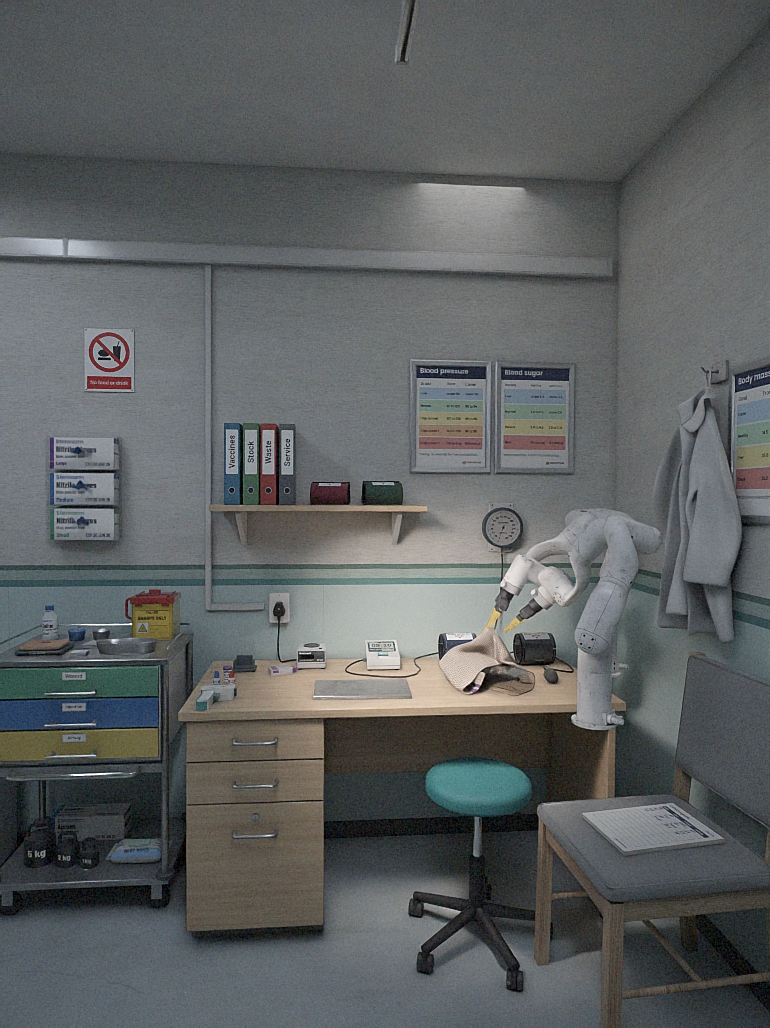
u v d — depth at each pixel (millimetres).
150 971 1925
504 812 1908
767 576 1804
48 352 2548
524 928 2125
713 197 2061
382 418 2663
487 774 2071
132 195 2561
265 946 2034
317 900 2039
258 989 1857
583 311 2723
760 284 1837
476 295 2684
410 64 1988
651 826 1792
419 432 2671
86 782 2595
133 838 2334
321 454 2645
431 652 2701
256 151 2494
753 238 1867
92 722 2098
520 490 2718
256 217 2603
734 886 1589
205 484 2593
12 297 2532
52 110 2235
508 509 2661
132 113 2250
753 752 1710
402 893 2309
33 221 2532
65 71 2029
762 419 1818
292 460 2421
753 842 1859
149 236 2570
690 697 1984
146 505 2592
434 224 2663
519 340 2703
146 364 2580
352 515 2661
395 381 2664
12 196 2524
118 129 2349
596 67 1998
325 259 2593
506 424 2701
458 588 2704
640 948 2033
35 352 2544
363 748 2597
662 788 2360
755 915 1849
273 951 2012
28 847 2218
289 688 2235
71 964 1952
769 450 1789
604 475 2746
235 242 2598
